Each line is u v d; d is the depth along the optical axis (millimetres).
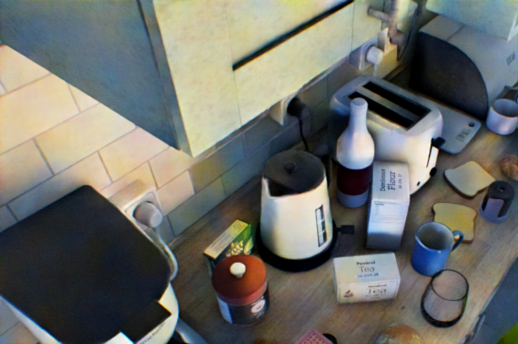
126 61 474
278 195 1106
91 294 642
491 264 1141
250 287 912
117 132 823
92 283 652
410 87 1548
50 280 650
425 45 1424
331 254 1106
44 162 742
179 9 419
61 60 555
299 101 1123
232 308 928
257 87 552
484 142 1414
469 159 1363
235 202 1190
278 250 1051
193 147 515
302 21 573
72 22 487
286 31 558
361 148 1072
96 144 801
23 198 743
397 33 1349
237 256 953
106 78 519
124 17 429
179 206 1044
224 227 1140
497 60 1459
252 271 935
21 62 646
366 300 1043
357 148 1070
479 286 1099
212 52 472
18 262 662
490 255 1157
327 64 645
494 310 2135
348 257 1023
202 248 1098
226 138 1060
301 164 972
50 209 722
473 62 1382
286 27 555
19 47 599
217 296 927
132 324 622
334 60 654
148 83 476
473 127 1424
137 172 902
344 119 1174
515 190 1302
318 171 968
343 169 1117
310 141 1347
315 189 953
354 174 1119
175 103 473
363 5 646
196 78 472
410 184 1208
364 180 1146
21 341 874
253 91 550
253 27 512
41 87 684
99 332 610
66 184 792
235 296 898
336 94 1180
